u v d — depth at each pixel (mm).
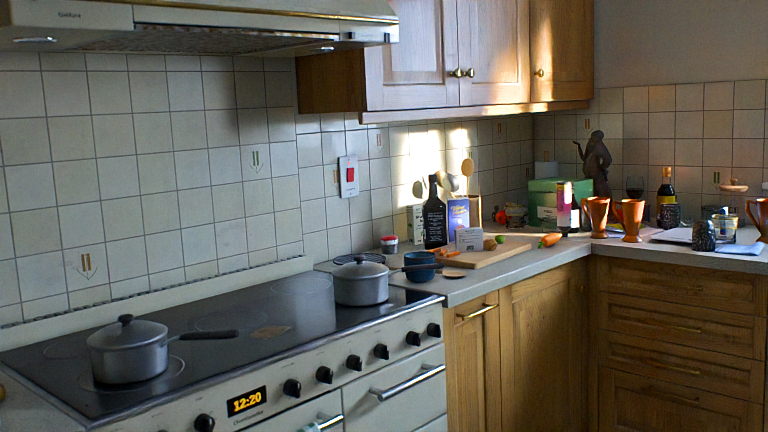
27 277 1692
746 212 2392
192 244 2015
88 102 1770
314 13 1618
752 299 2185
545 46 2741
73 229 1764
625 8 2916
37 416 1246
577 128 3137
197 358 1501
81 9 1271
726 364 2264
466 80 2386
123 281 1871
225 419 1422
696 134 2781
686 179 2833
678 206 2609
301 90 2244
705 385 2321
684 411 2388
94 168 1793
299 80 2244
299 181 2287
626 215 2466
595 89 3051
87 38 1433
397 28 1879
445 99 2312
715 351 2289
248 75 2114
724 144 2713
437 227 2498
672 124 2841
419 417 1872
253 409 1472
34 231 1697
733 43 2647
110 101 1811
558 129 3203
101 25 1300
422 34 2207
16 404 1304
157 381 1382
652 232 2597
